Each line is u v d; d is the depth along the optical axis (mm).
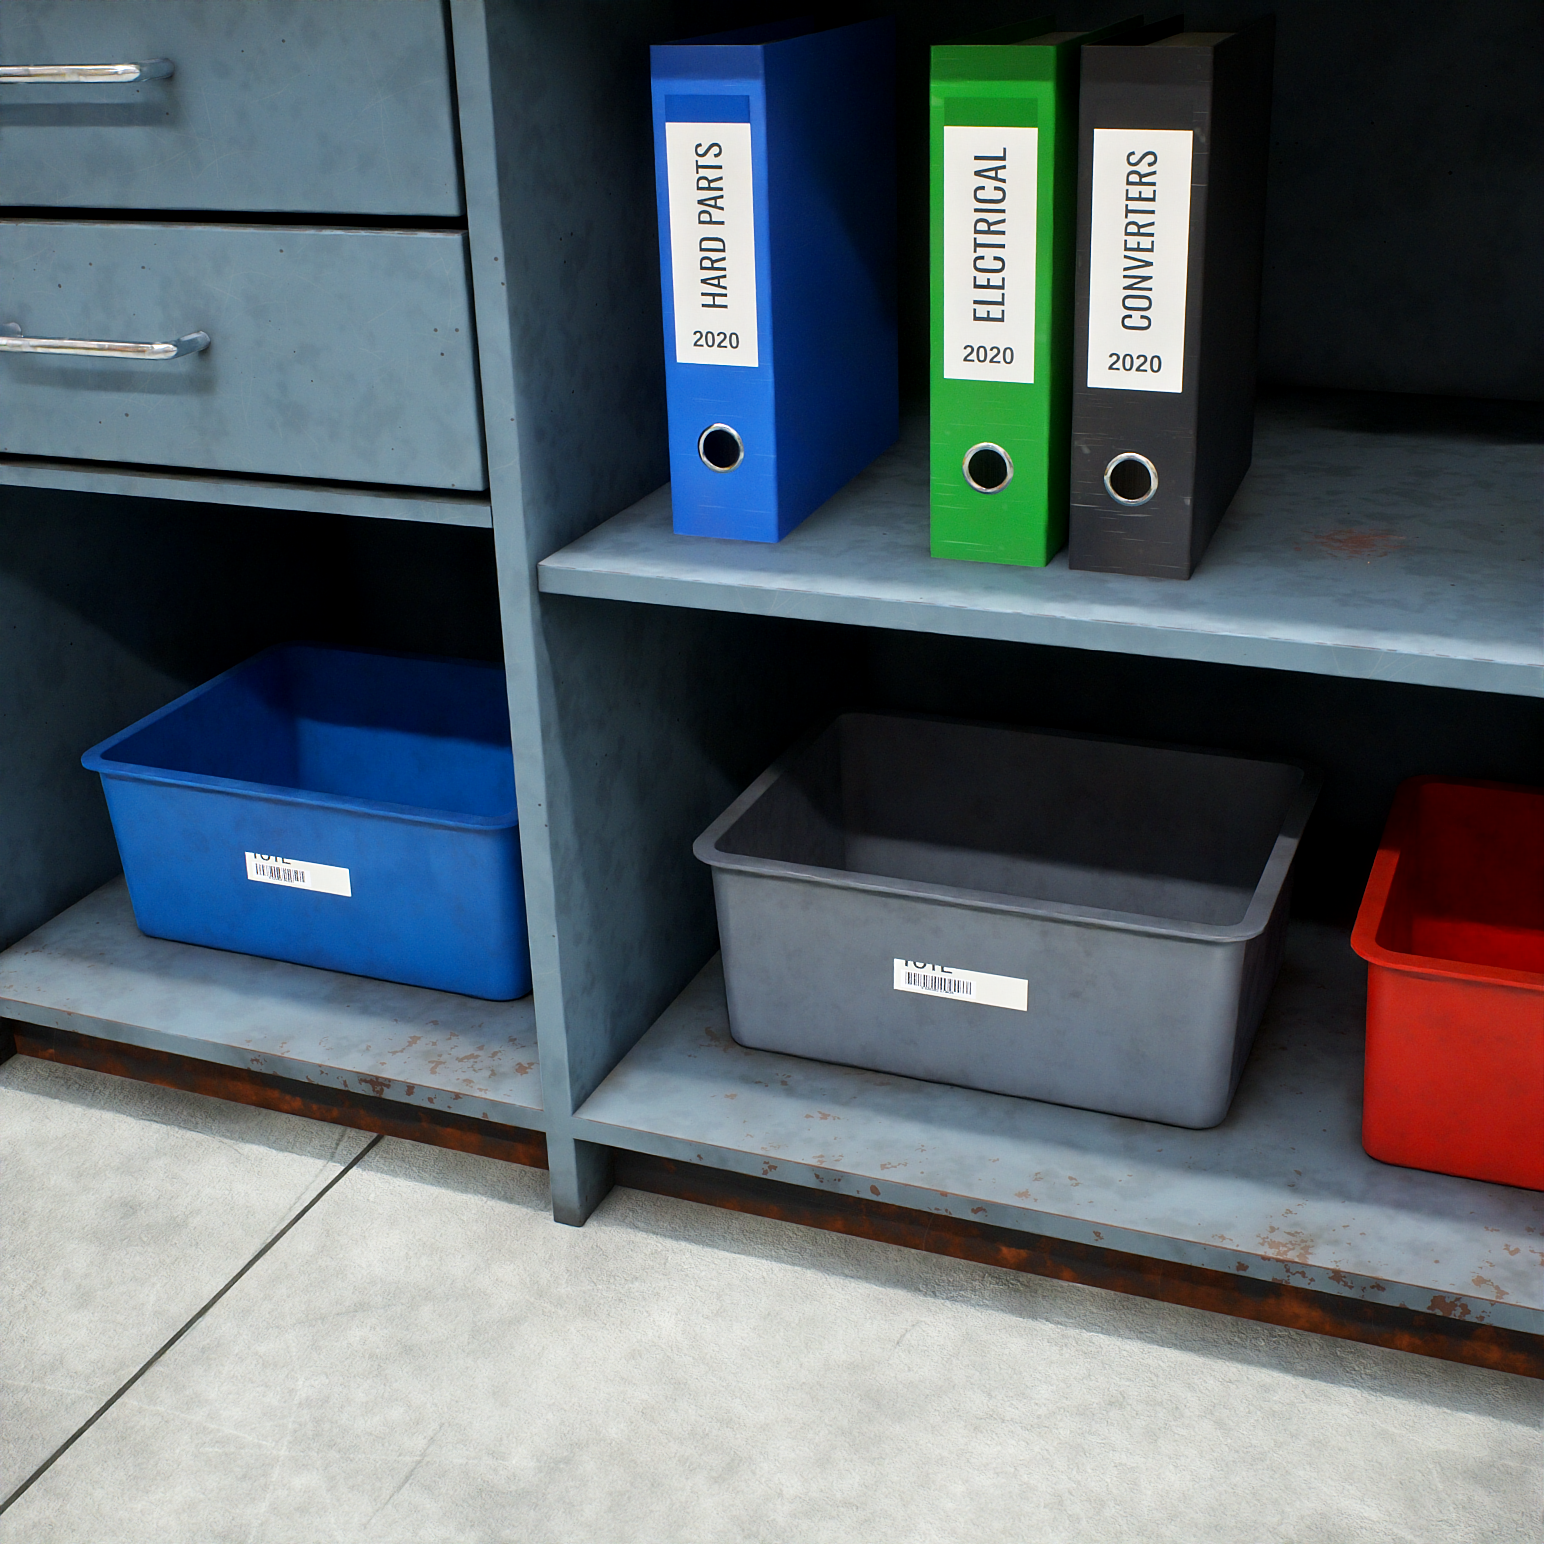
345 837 1669
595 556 1381
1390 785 1874
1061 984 1472
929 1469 1319
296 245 1329
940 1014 1522
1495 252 1669
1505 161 1640
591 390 1414
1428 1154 1418
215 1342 1455
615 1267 1523
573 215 1359
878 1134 1494
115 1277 1527
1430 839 1632
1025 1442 1339
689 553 1380
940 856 1803
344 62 1267
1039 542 1325
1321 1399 1367
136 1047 1765
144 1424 1378
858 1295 1485
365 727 1990
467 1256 1540
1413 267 1697
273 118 1300
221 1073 1738
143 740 1804
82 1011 1692
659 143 1318
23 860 1805
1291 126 1691
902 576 1322
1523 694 1157
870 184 1502
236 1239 1567
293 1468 1336
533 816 1437
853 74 1439
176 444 1426
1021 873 1779
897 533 1408
